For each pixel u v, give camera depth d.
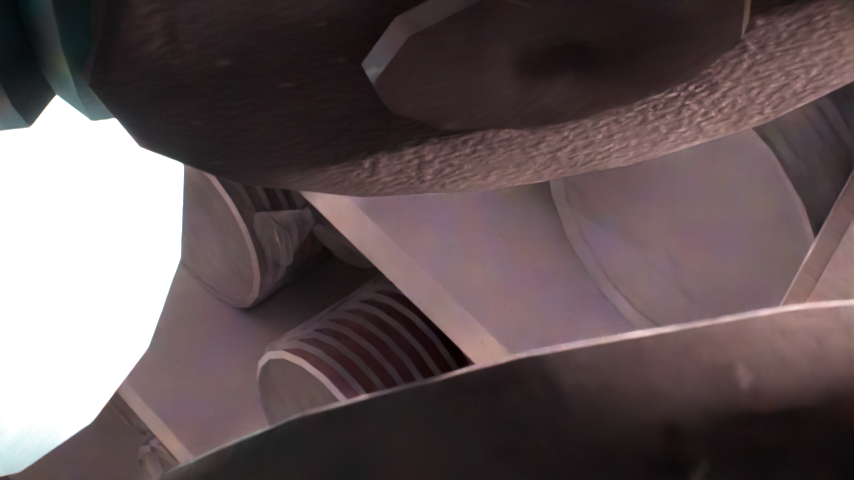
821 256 0.353
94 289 0.076
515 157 0.053
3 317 0.071
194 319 0.767
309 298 0.784
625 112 0.050
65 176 0.073
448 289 0.484
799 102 0.052
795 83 0.050
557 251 0.500
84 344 0.077
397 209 0.501
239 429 0.733
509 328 0.479
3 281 0.070
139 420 0.999
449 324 0.491
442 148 0.051
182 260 0.782
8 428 0.077
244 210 0.713
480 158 0.052
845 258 0.319
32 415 0.077
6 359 0.073
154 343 0.755
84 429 1.008
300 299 0.783
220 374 0.750
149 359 0.749
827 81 0.050
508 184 0.055
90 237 0.075
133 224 0.078
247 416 0.738
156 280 0.082
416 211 0.502
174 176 0.084
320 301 0.784
